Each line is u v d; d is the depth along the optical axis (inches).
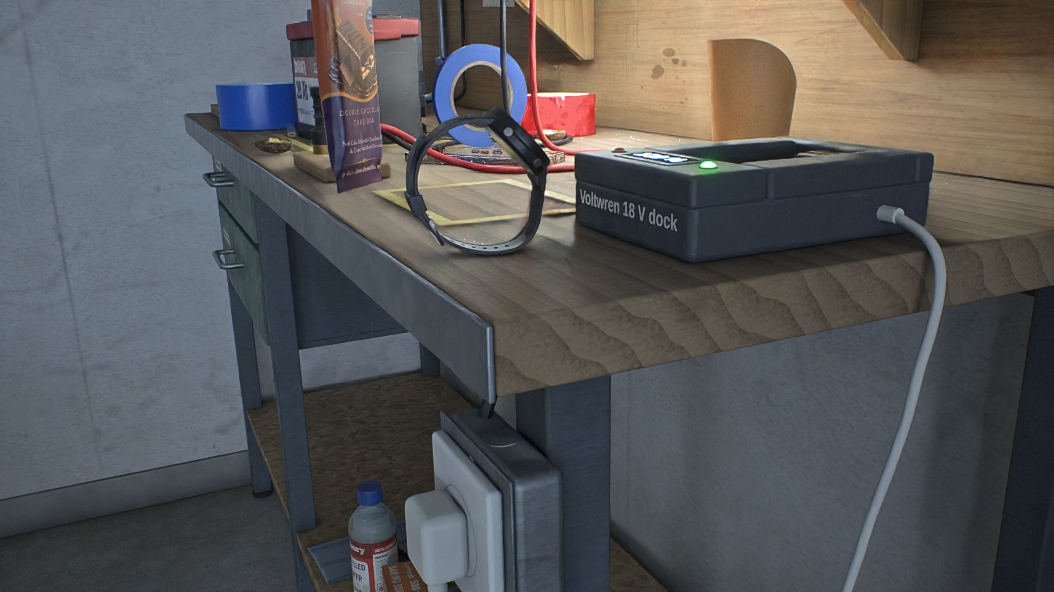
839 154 20.91
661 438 52.58
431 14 76.27
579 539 18.64
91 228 72.24
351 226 23.88
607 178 21.11
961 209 24.21
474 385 16.00
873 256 19.08
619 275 17.92
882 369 35.92
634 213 20.21
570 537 18.52
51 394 74.02
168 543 73.48
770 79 29.15
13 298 70.98
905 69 31.85
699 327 17.13
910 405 19.68
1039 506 26.82
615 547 55.48
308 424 74.88
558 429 17.69
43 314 72.24
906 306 19.63
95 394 75.57
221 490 82.26
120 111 71.06
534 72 36.16
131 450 78.07
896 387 35.38
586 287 17.07
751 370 43.78
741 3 39.44
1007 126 28.52
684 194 18.30
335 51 27.82
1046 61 27.04
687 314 16.92
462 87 71.99
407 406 78.26
